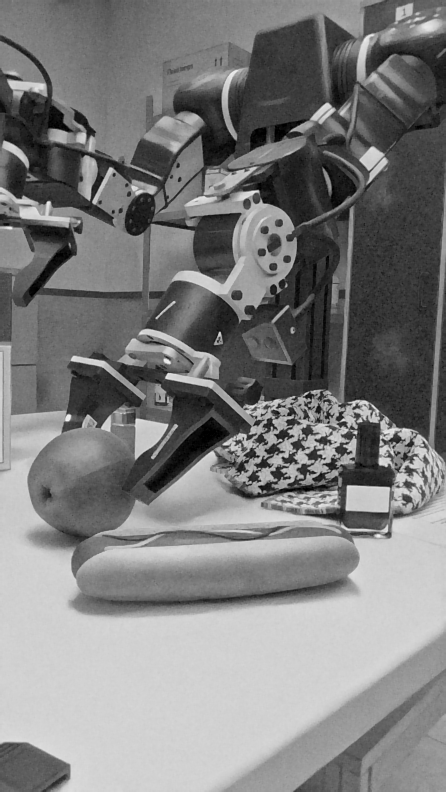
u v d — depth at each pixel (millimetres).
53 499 395
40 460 406
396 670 283
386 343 1921
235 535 343
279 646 291
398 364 1899
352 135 611
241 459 551
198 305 445
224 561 323
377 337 1940
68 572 367
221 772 209
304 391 857
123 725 231
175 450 408
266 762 220
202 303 446
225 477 556
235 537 340
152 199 850
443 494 566
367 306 1957
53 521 404
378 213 1917
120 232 3412
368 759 645
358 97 647
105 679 260
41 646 284
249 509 503
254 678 264
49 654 277
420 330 1848
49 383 3338
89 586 312
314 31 783
